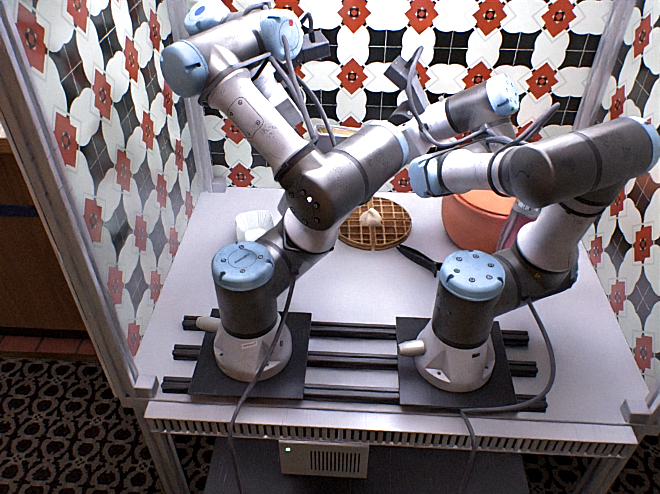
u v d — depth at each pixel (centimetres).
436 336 86.1
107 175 83.1
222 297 81.2
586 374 93.6
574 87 114.4
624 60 103.9
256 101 65.1
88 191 77.3
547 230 76.5
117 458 175.4
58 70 68.4
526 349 97.6
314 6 107.2
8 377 198.8
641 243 95.3
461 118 87.5
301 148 64.1
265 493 143.8
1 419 186.0
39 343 210.5
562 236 75.5
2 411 188.3
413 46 110.9
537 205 63.7
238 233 117.9
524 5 104.7
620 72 105.3
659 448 177.8
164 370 94.3
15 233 173.7
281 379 89.7
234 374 89.0
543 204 63.0
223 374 90.5
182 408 89.1
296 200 64.6
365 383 92.3
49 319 199.5
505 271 80.6
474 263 80.1
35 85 58.5
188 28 75.0
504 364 91.9
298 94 67.2
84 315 77.8
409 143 91.7
